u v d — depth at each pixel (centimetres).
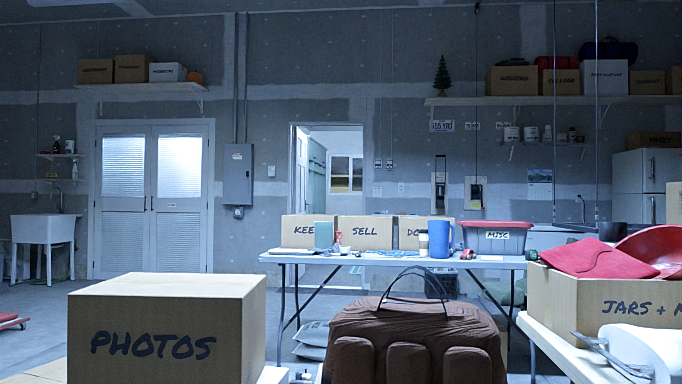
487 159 540.8
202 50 584.0
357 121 559.5
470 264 270.9
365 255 292.3
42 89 609.6
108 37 599.5
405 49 554.1
